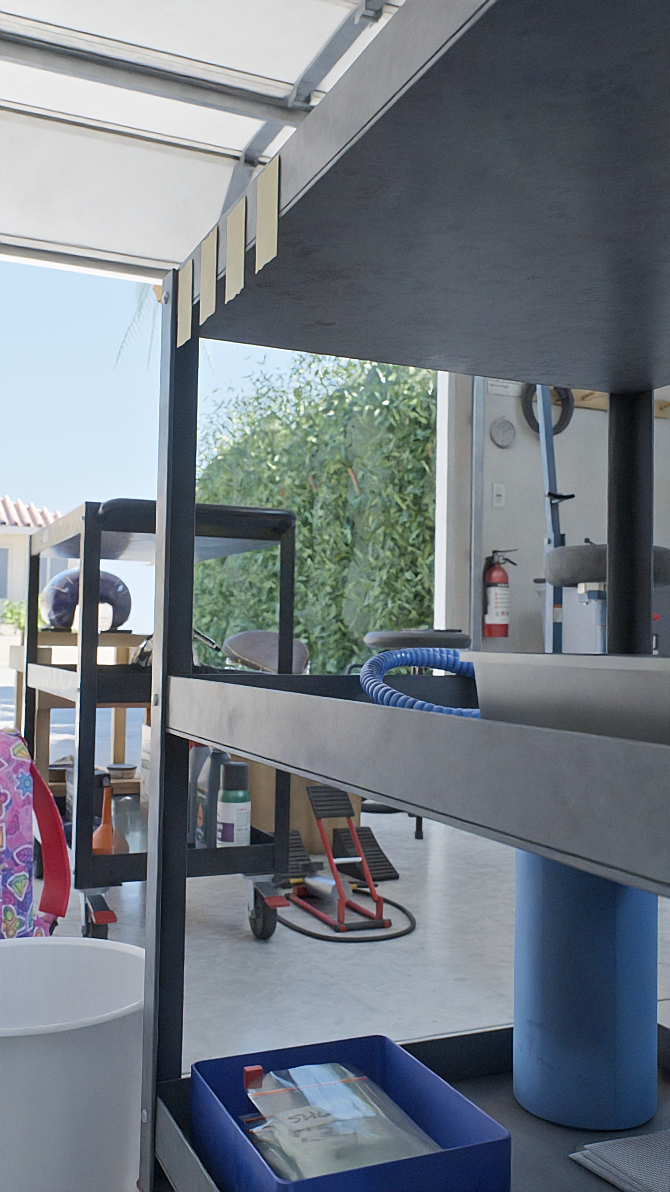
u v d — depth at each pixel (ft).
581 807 1.115
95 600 6.380
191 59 11.048
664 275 2.298
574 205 1.941
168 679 2.655
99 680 6.387
